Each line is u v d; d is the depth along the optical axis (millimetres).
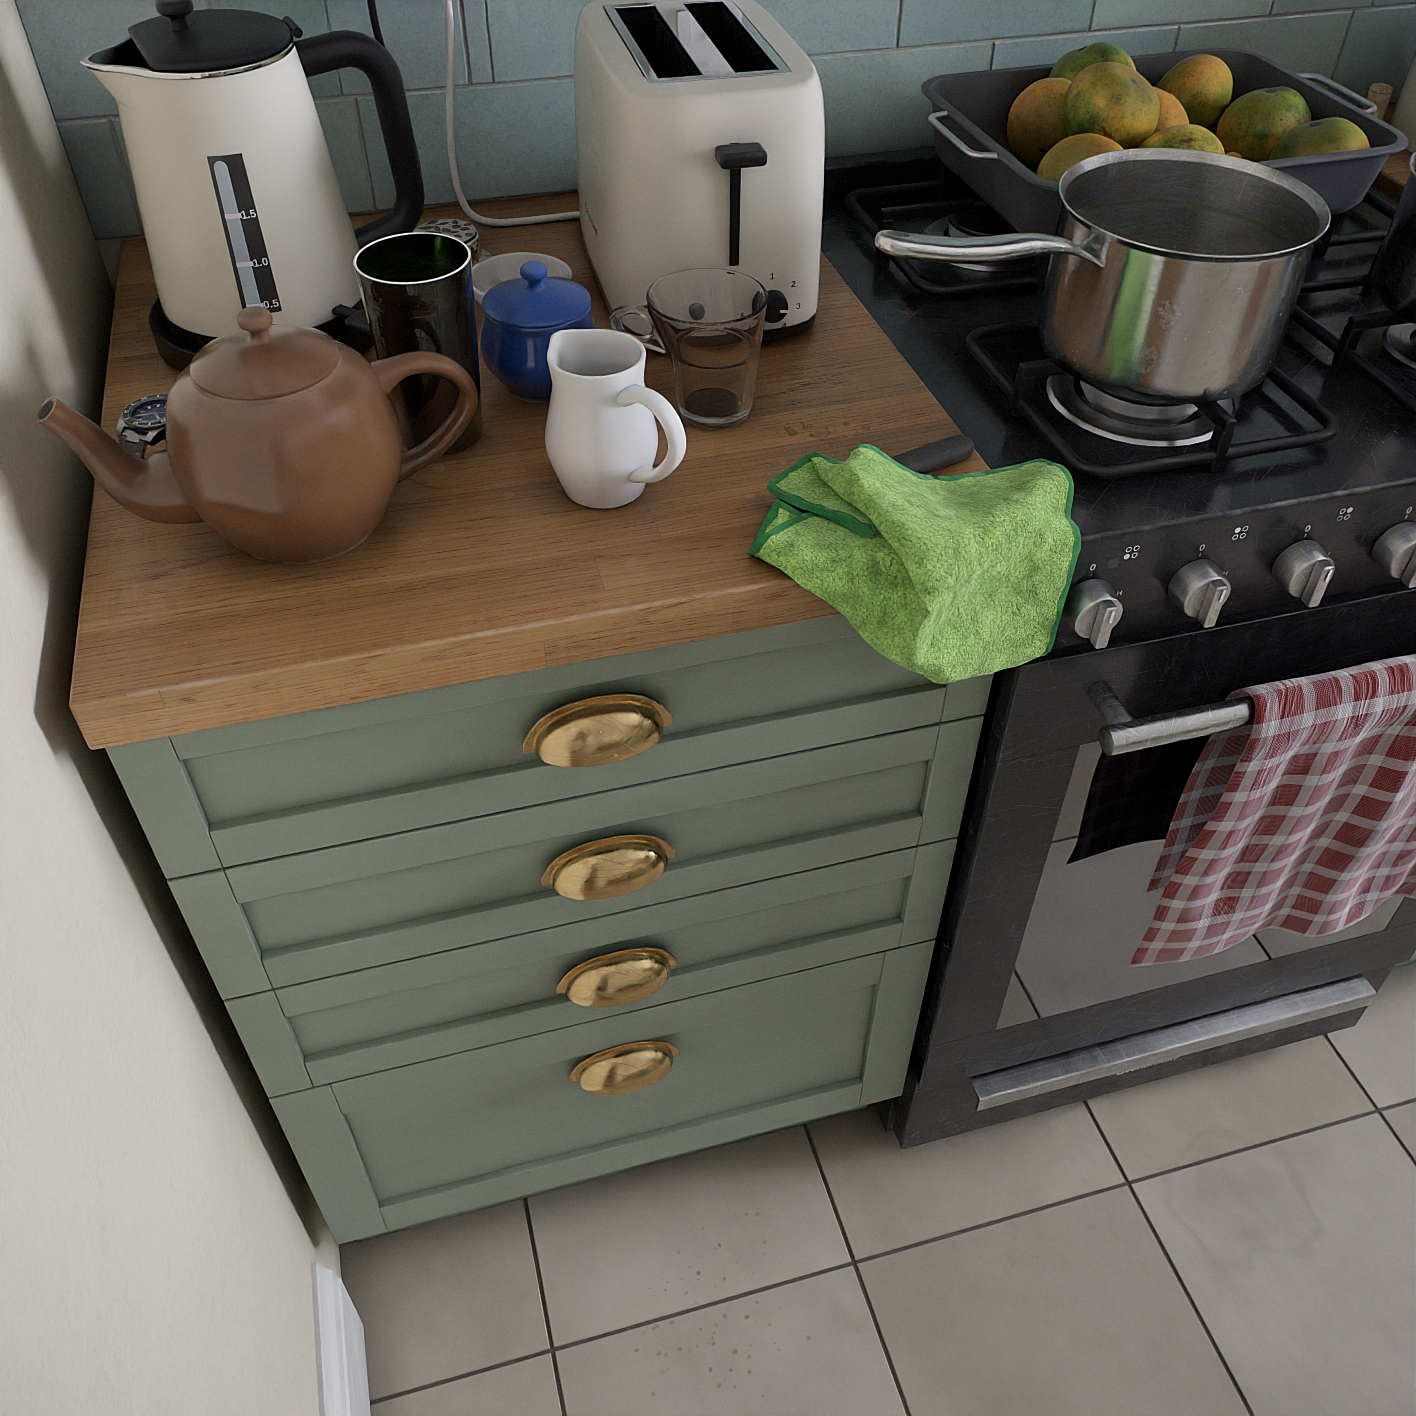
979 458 899
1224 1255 1405
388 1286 1374
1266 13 1291
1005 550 818
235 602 779
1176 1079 1558
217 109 853
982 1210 1439
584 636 784
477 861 940
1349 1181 1467
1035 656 875
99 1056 717
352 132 1130
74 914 721
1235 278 825
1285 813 1008
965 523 811
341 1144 1134
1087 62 1144
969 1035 1271
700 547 823
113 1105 725
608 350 828
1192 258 816
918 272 1129
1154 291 840
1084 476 902
